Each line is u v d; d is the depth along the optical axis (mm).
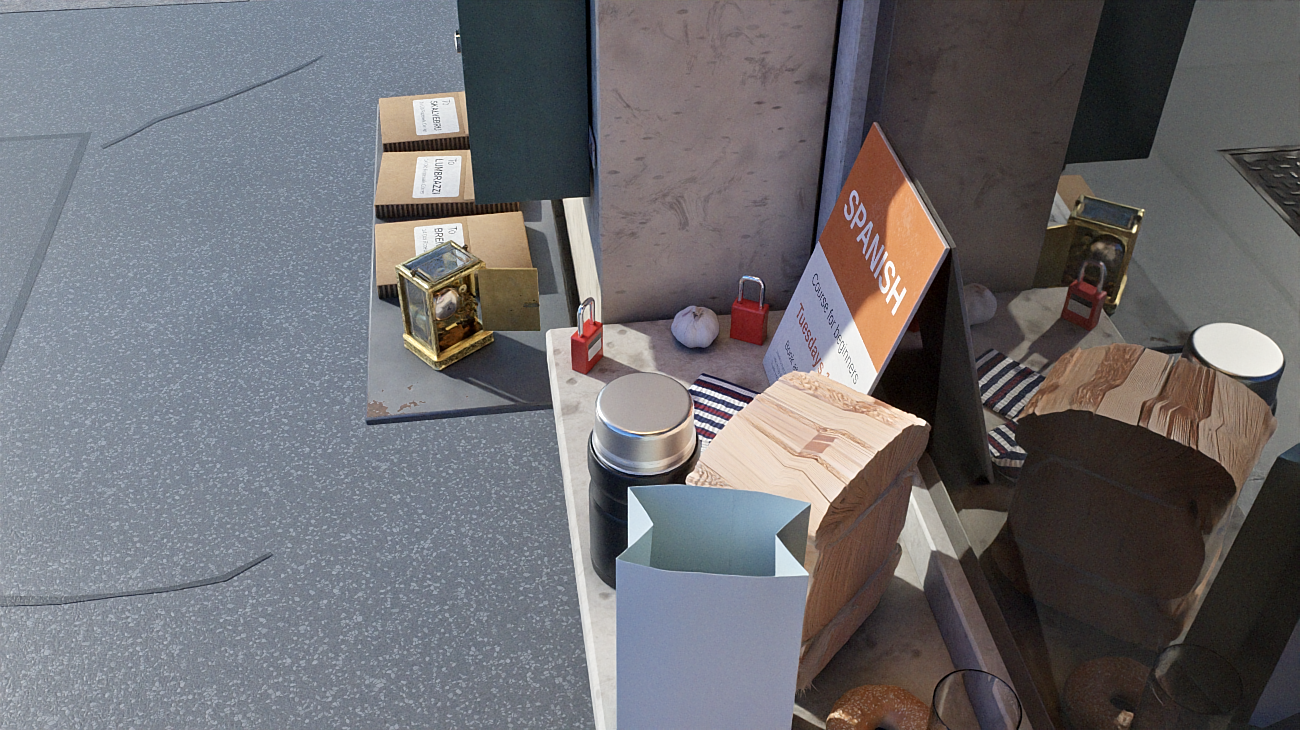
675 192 1321
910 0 1155
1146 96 1685
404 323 1599
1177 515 2268
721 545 903
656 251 1365
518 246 1756
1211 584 2180
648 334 1392
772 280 1414
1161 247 1858
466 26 1220
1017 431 2065
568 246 1878
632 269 1376
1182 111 1709
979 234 1792
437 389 1560
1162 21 1616
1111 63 1644
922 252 1060
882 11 1158
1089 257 1850
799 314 1281
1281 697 2003
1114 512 2236
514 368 1593
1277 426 2153
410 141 1979
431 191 1865
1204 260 1887
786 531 845
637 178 1303
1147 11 1603
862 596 1053
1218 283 1921
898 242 1103
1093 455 2130
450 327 1596
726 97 1258
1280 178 1809
